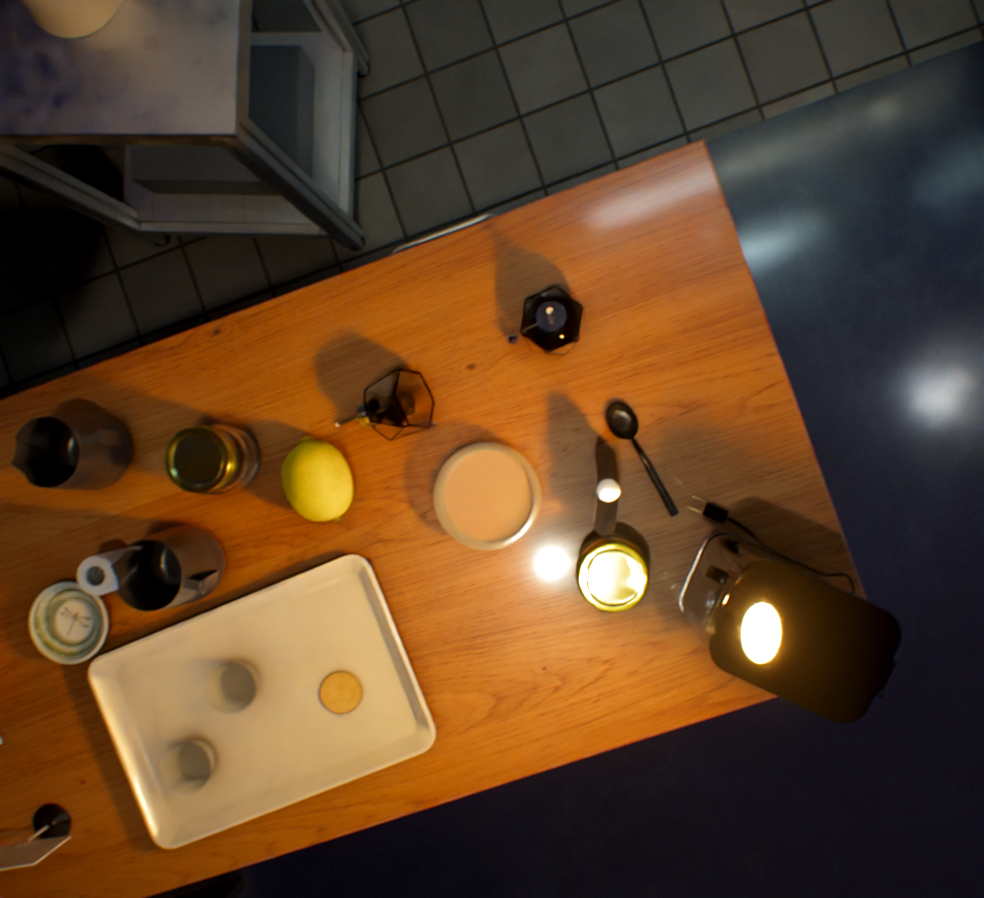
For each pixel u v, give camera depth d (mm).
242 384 1097
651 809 1961
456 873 1997
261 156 1354
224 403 1099
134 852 1116
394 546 1085
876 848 1925
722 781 1949
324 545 1092
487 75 1968
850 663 805
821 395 1922
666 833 1959
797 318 1924
